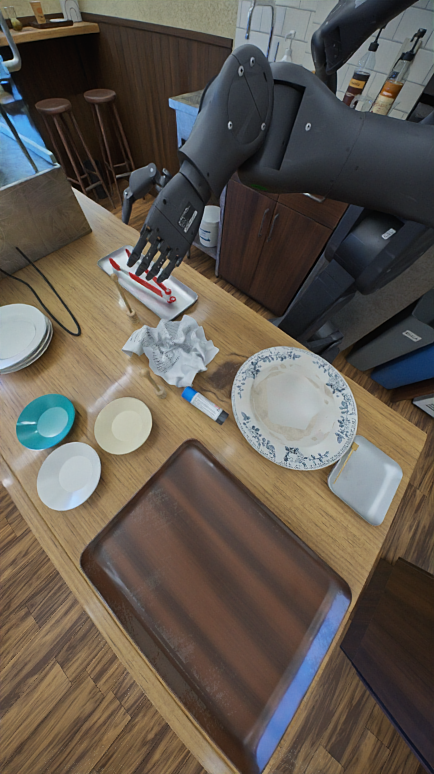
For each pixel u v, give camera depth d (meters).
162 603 0.209
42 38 1.176
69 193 0.404
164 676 0.174
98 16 1.251
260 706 0.180
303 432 0.308
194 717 0.163
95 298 0.403
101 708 0.726
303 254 1.037
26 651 0.780
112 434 0.294
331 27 0.430
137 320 0.377
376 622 0.792
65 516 0.256
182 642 0.197
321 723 0.732
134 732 0.704
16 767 0.639
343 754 0.695
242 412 0.302
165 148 1.653
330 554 0.252
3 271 0.374
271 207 0.981
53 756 0.661
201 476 0.261
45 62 1.375
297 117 0.205
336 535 0.260
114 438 0.291
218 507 0.247
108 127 1.893
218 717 0.173
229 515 0.244
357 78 0.690
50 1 1.213
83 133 1.793
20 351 0.325
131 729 0.707
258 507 0.247
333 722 0.734
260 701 0.181
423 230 0.340
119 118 1.579
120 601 0.202
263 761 0.155
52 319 0.378
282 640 0.200
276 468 0.291
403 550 0.983
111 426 0.299
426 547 0.991
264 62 0.170
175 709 0.191
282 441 0.296
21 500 0.260
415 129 0.196
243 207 1.079
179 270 0.445
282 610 0.210
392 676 0.643
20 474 0.272
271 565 0.226
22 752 0.658
